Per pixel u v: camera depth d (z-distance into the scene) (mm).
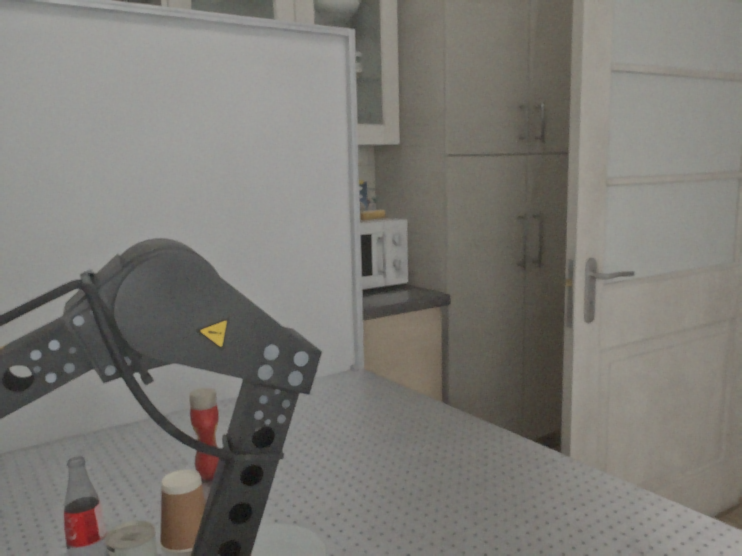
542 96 2682
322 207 1866
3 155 1389
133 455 1437
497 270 2668
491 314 2681
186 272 368
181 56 1581
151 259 360
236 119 1682
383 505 1198
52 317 1486
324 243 1886
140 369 375
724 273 2287
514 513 1159
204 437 1284
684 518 1129
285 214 1800
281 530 1101
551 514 1153
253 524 436
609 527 1111
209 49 1618
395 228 2491
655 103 1999
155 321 366
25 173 1418
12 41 1373
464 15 2400
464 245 2548
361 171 2825
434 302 2342
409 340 2352
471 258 2578
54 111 1435
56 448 1484
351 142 1876
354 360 2002
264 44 1701
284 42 1733
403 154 2673
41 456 1444
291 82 1760
